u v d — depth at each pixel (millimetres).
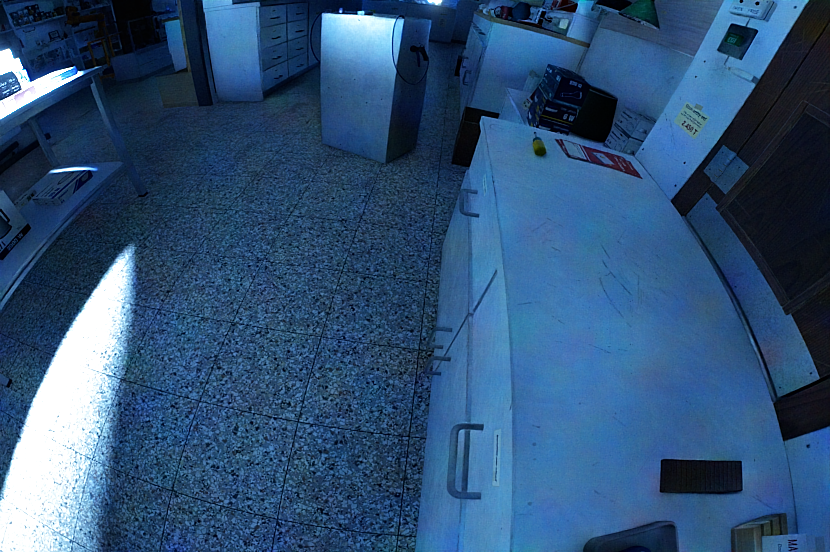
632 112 806
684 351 363
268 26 1708
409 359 993
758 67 323
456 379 567
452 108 2401
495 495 293
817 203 275
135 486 606
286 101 2163
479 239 611
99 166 1070
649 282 435
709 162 506
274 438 783
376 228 1331
